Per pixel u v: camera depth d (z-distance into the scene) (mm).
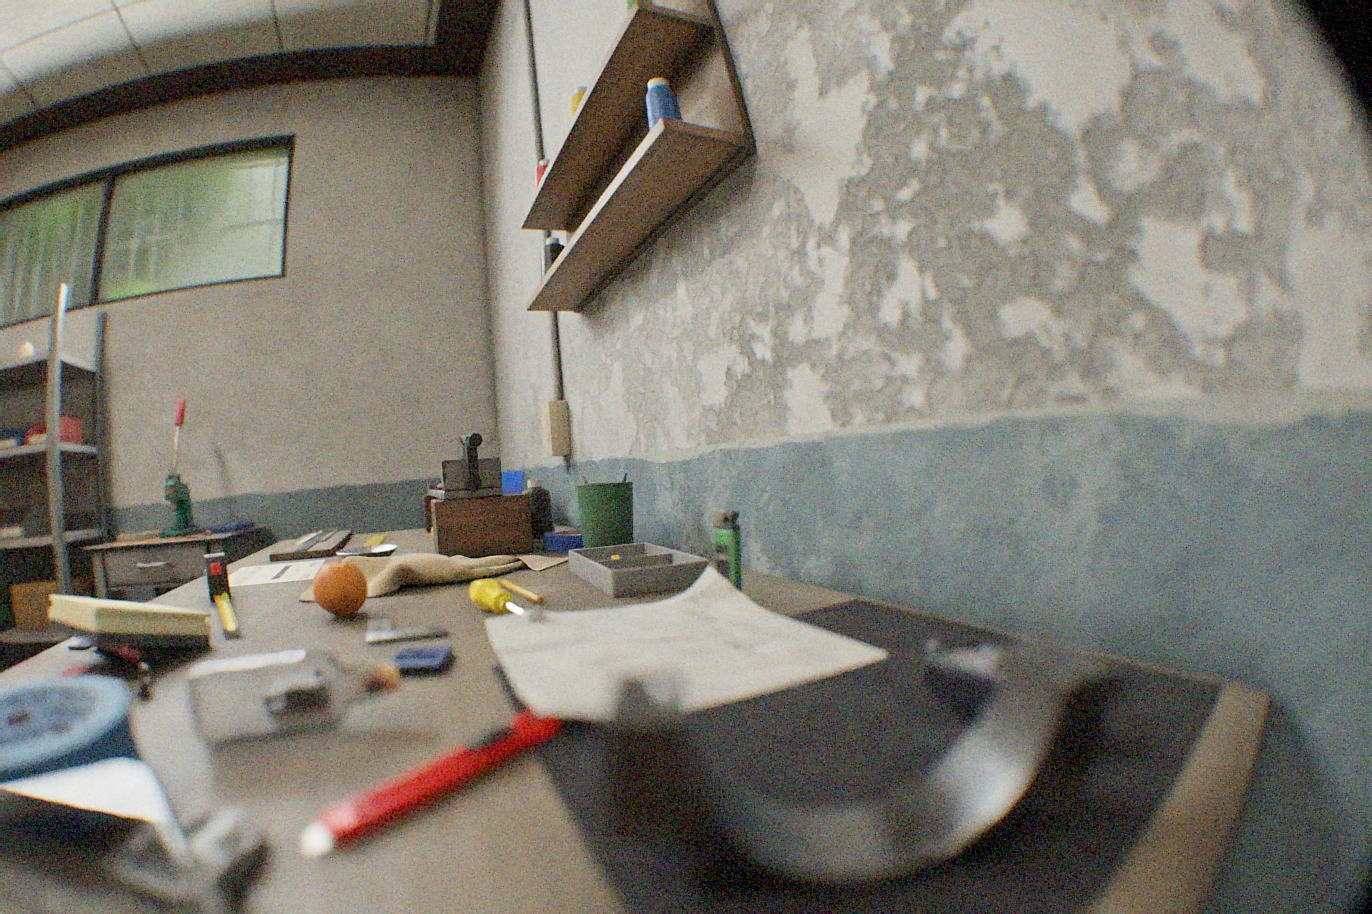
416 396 2025
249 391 1870
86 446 1599
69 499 1692
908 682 228
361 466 1987
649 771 119
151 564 1334
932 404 330
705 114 517
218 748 215
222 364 1838
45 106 1309
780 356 499
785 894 113
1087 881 73
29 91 1169
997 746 112
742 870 115
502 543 833
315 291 1911
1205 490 137
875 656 268
